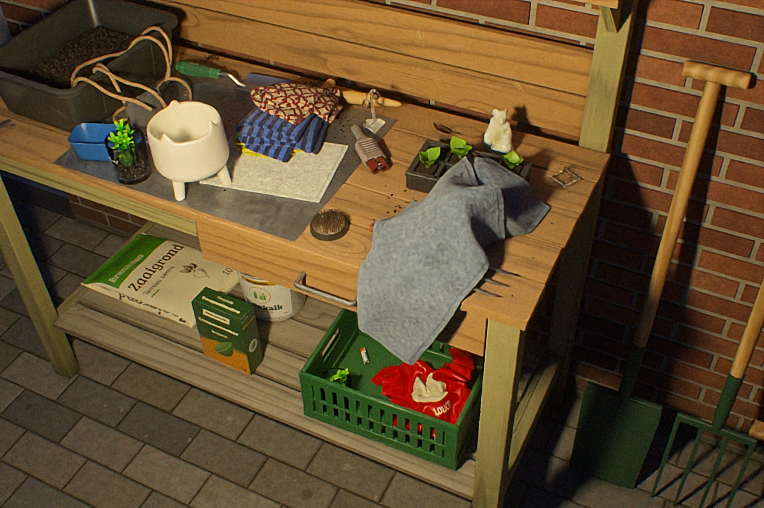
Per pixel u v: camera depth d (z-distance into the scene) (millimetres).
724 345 2094
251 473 2297
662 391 2293
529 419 2146
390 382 2138
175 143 1637
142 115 1836
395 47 1926
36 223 3065
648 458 2301
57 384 2532
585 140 1826
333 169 1793
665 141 1820
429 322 1567
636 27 1685
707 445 2325
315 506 2221
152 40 1951
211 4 2091
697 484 2240
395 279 1545
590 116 1783
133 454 2351
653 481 2250
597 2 1466
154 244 2529
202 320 2188
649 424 2111
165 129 1749
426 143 1784
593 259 2115
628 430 2139
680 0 1615
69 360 2515
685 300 2066
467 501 2221
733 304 2005
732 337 2066
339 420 2087
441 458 2004
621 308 2172
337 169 1797
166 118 1737
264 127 1804
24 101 1912
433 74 1926
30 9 2470
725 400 1968
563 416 2406
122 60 1894
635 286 2104
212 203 1727
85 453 2355
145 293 2366
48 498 2256
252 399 2189
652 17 1656
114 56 2012
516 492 2237
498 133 1804
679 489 2151
